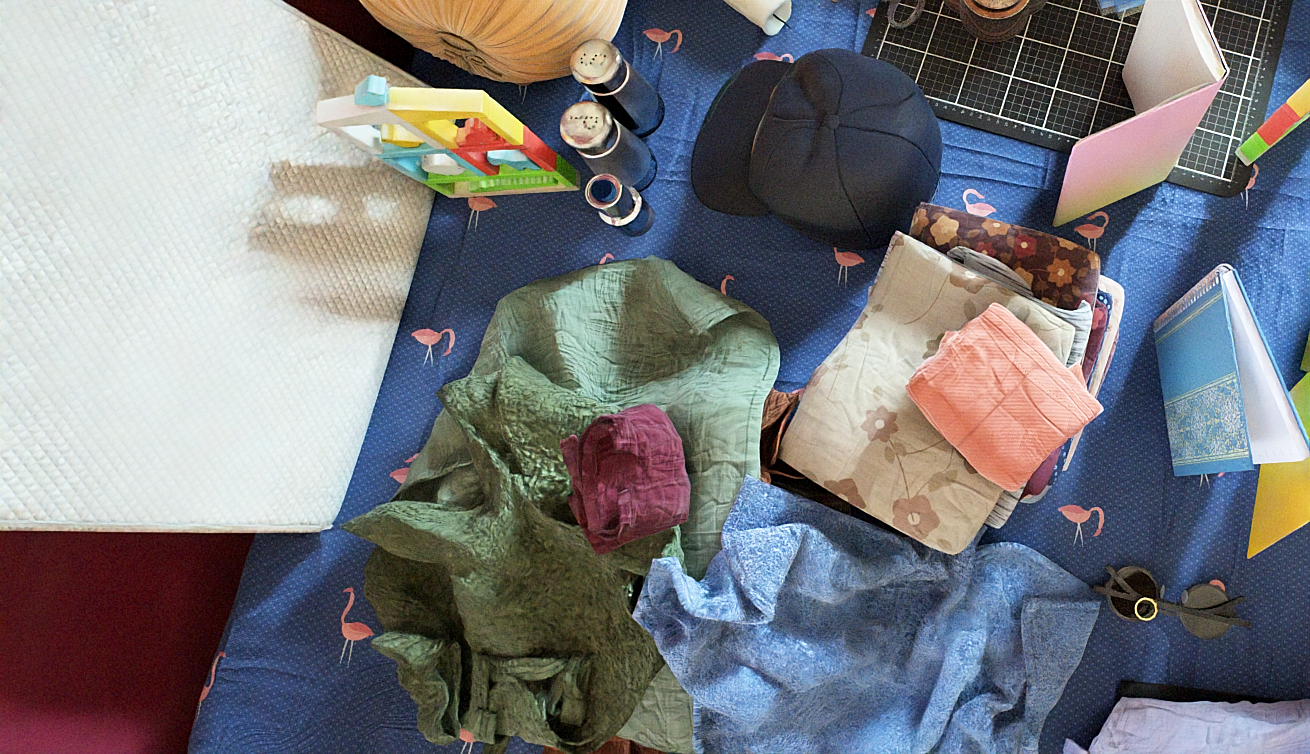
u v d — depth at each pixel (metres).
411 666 0.705
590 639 0.728
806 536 0.678
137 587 0.760
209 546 0.828
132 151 0.605
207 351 0.659
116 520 0.614
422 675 0.723
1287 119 0.756
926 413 0.654
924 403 0.649
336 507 0.767
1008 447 0.631
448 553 0.710
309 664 0.756
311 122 0.720
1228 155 0.862
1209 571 0.774
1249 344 0.614
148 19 0.608
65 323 0.578
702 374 0.773
